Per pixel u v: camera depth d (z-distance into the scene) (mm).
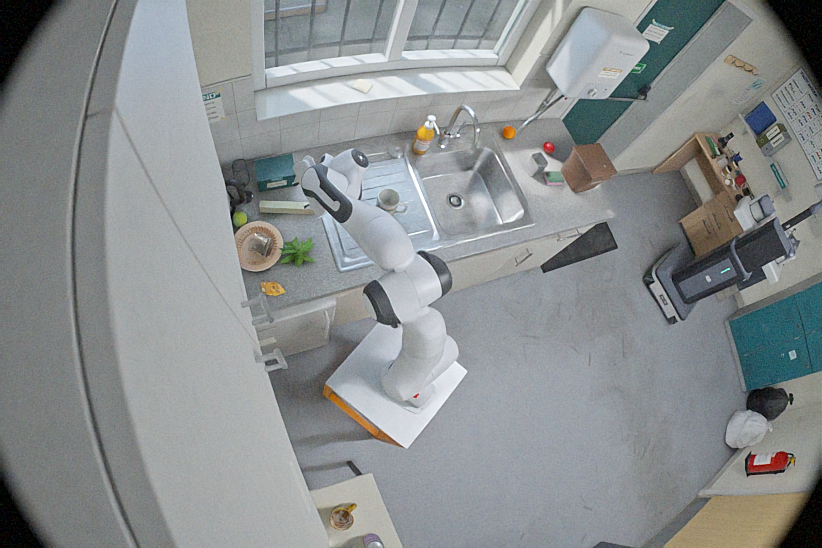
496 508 2150
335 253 1468
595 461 2372
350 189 1161
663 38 1716
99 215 128
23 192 118
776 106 2158
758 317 2629
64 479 92
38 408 97
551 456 2325
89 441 100
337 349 2265
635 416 2543
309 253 1451
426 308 980
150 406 130
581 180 1730
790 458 1745
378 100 1438
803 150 2026
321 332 1859
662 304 2815
